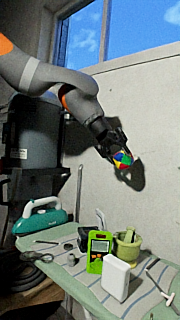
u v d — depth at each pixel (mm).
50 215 841
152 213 782
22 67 551
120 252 543
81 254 616
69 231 793
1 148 1792
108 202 938
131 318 374
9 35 1847
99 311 390
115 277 424
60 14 1431
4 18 1964
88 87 608
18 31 1705
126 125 880
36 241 666
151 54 785
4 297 865
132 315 381
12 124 915
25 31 1605
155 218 772
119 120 907
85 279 488
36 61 578
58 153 1170
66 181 1151
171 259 717
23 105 919
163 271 543
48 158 997
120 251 543
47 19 1446
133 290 457
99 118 657
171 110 739
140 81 834
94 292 441
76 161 1096
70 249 636
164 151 757
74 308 1088
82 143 1068
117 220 899
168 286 477
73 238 730
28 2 1592
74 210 1100
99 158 984
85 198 1043
